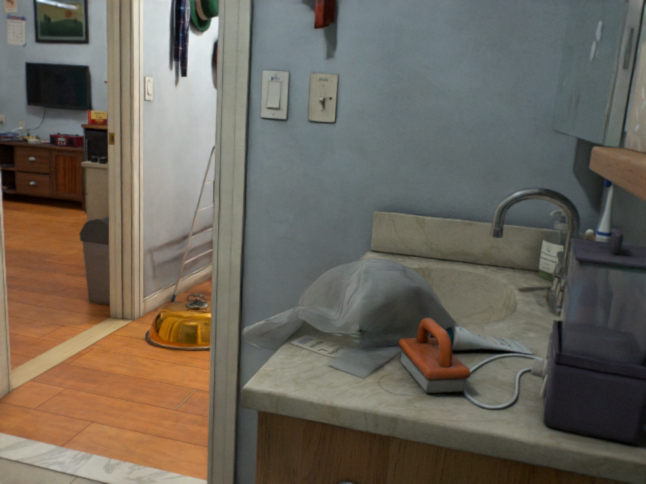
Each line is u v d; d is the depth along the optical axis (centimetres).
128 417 234.6
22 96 651.7
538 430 71.1
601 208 138.6
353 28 147.0
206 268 414.9
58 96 627.0
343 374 82.4
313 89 151.9
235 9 152.3
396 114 148.3
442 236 147.2
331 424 75.4
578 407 69.7
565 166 140.7
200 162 390.5
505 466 71.6
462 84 143.0
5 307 239.3
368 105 149.6
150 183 335.1
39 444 212.6
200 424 232.9
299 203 159.2
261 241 164.2
